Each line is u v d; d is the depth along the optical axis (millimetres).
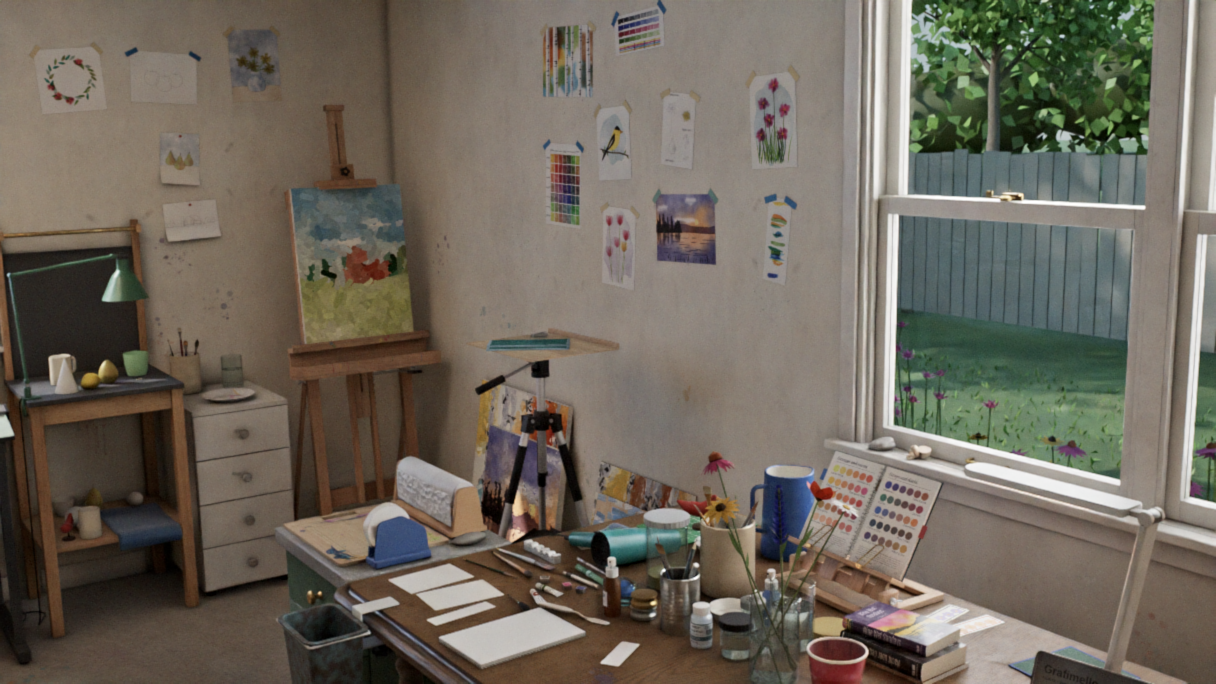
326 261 4723
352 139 5073
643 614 2351
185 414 4434
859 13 2948
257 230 4886
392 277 4884
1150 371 2446
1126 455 2533
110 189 4536
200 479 4410
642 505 3901
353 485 4860
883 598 2335
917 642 2087
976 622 2315
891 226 3014
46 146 4386
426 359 4835
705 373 3604
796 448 3316
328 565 2734
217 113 4733
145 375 4437
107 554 4698
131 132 4554
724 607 2393
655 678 2103
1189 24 2304
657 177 3693
